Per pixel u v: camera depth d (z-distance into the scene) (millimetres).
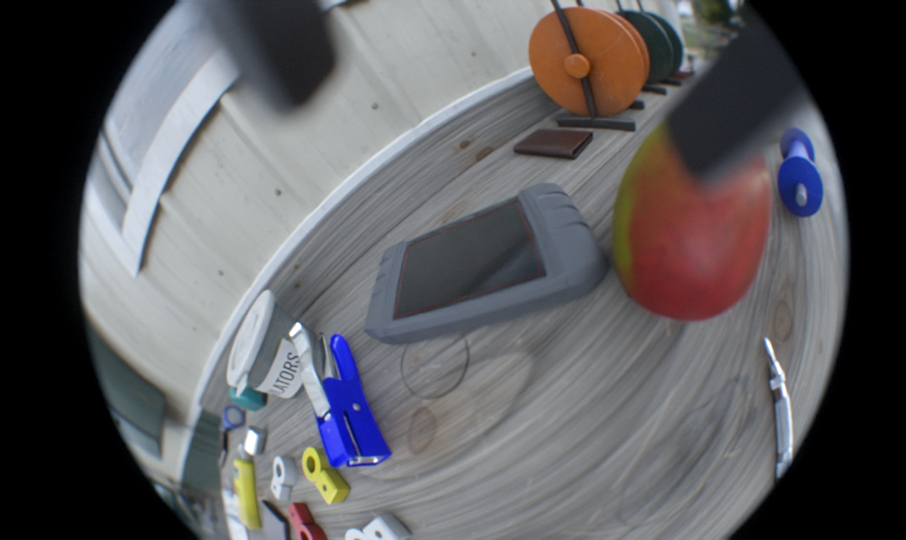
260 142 228
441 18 260
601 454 85
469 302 165
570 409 115
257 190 272
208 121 157
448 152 363
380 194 344
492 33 312
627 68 186
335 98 271
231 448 210
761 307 62
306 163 302
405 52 278
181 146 129
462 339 188
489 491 96
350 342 252
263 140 231
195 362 276
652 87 293
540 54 261
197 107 120
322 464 132
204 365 298
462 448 126
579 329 147
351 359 221
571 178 252
